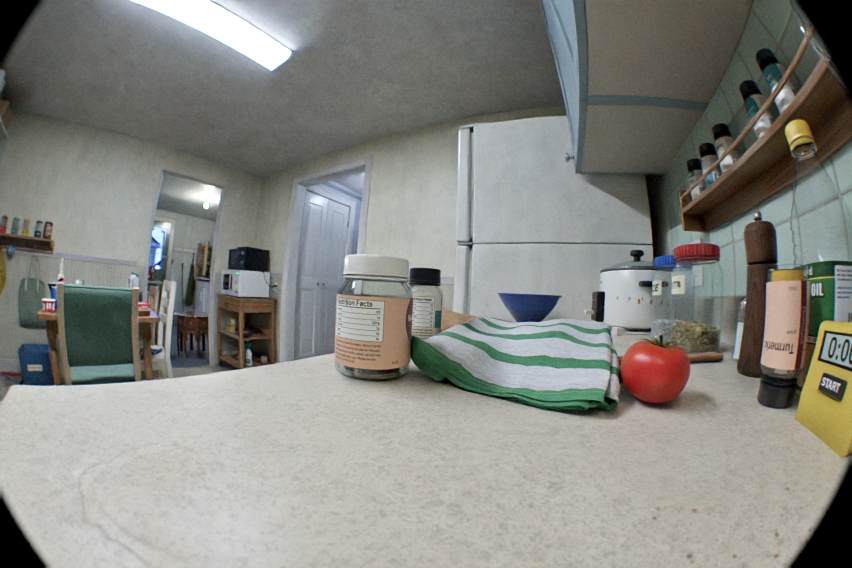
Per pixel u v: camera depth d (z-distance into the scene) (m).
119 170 1.511
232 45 0.942
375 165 2.221
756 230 0.146
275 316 2.732
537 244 0.884
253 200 3.014
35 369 0.619
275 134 2.080
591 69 0.357
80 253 1.244
